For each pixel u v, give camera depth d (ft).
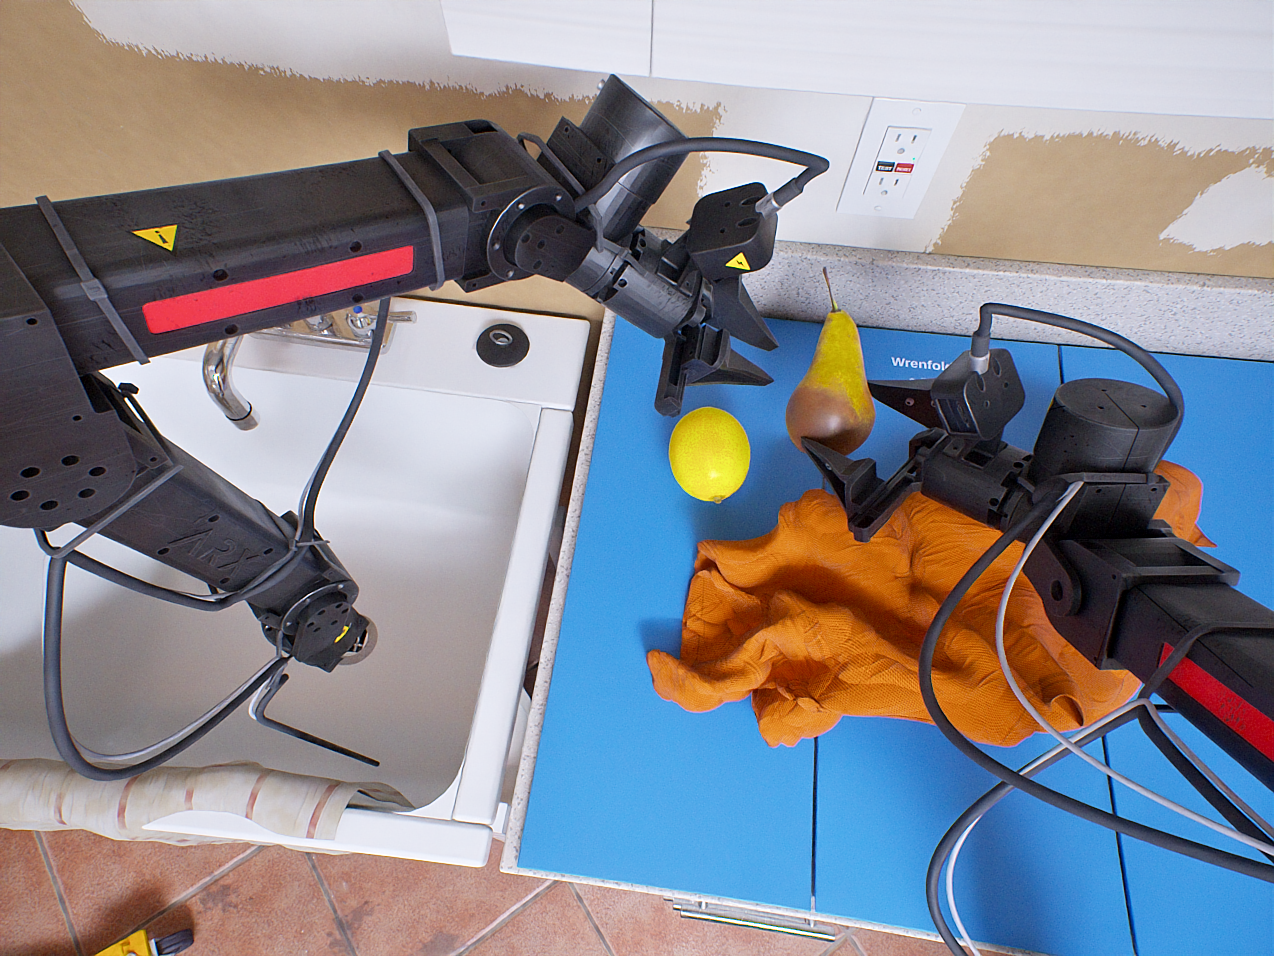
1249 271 2.465
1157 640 1.316
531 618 2.483
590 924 4.631
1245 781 2.146
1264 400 2.637
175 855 4.772
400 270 1.309
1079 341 2.729
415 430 3.082
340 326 2.853
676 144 1.313
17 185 2.829
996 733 1.945
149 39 2.224
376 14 2.052
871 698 1.932
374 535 3.705
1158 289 2.481
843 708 1.936
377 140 2.405
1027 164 2.201
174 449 1.443
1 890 4.703
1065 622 1.545
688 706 2.118
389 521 3.720
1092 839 2.078
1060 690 1.920
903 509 2.250
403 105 2.280
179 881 4.716
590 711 2.189
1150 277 2.477
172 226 1.091
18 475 1.082
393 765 3.278
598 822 2.071
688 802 2.094
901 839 2.067
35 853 4.780
